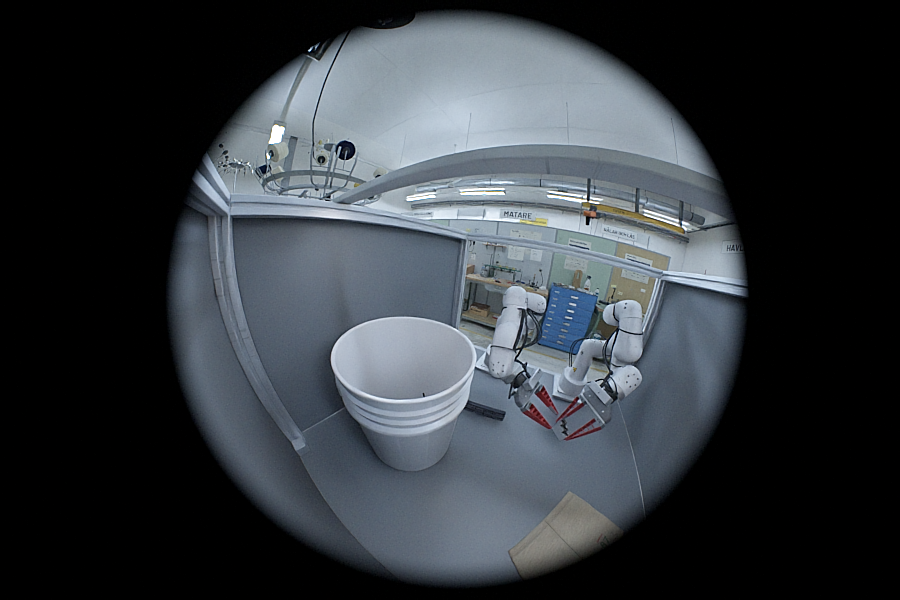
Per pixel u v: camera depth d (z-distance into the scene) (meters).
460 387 0.272
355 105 1.994
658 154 1.562
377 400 0.195
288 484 0.106
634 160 0.070
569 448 0.388
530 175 4.895
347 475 0.263
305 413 0.342
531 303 0.582
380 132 3.151
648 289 1.887
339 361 0.288
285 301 0.285
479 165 0.152
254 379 0.202
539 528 0.170
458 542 0.157
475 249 3.401
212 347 0.094
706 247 1.792
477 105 2.219
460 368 0.417
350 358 0.349
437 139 3.637
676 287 0.355
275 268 0.251
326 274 0.368
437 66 1.305
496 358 0.459
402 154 4.491
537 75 1.229
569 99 1.495
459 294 0.971
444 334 0.463
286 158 2.528
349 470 0.278
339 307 0.422
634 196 2.880
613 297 2.262
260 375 0.215
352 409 0.244
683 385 0.227
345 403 0.253
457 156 0.150
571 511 0.192
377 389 0.463
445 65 1.286
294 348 0.317
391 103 2.135
